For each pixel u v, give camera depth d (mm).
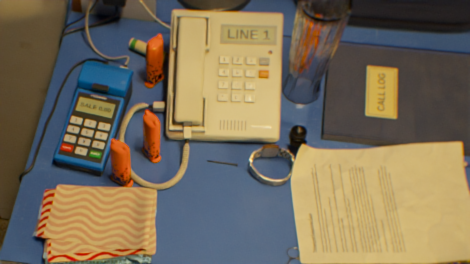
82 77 1257
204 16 1275
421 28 1389
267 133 1252
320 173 1243
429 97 1303
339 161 1254
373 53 1353
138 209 1163
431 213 1205
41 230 1161
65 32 1391
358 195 1221
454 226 1193
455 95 1305
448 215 1203
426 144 1253
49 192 1187
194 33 1247
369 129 1269
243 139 1258
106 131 1233
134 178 1234
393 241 1179
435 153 1250
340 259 1162
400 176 1239
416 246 1174
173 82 1269
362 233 1185
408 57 1348
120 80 1253
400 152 1253
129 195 1177
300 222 1195
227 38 1279
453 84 1317
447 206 1212
